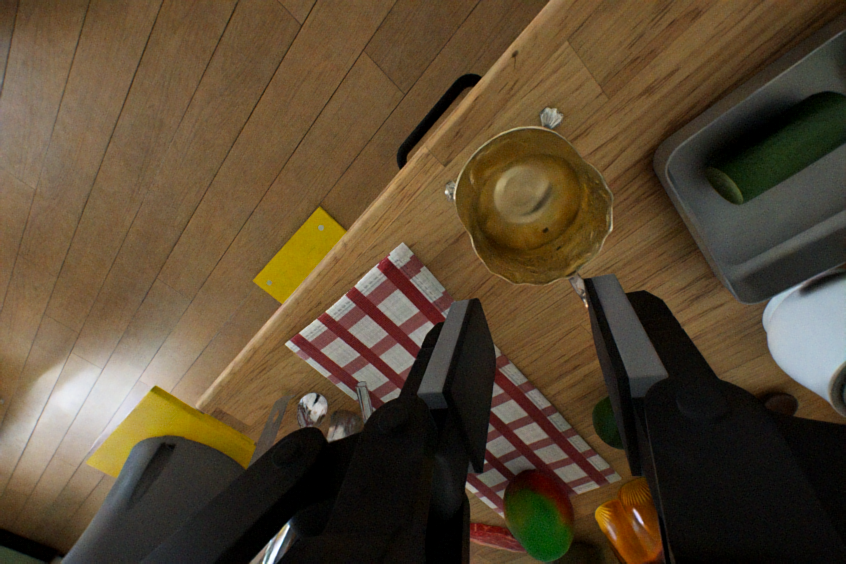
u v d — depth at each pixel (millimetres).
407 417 54
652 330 62
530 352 308
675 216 237
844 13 171
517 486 359
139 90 1002
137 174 1134
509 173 214
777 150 182
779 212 227
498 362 312
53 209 1228
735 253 244
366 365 330
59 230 1270
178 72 969
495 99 211
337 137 1020
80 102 1034
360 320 302
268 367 347
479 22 854
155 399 540
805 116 178
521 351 308
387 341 312
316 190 1108
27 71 1003
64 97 1030
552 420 345
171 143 1072
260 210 1160
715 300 266
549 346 303
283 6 874
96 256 1316
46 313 1492
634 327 58
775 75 170
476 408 71
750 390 308
